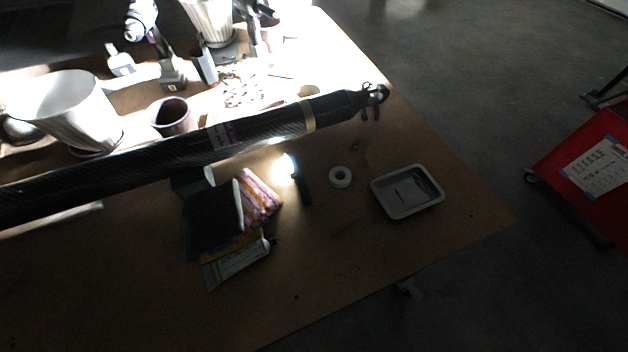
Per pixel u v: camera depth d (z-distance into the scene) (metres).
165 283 0.521
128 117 0.794
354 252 0.552
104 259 0.549
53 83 0.644
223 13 0.905
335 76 0.892
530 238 1.510
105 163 0.531
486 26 2.890
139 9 0.676
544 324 1.265
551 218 1.579
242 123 0.593
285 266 0.537
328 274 0.527
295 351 1.213
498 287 1.362
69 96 0.675
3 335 0.473
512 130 1.995
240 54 0.983
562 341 1.225
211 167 0.683
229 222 0.547
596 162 1.302
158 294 0.509
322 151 0.710
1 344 0.465
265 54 0.879
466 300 1.328
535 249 1.473
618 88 2.264
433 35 2.793
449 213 0.601
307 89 0.811
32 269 0.539
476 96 2.223
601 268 1.411
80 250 0.561
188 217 0.581
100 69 0.937
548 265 1.423
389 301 1.329
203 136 0.572
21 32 2.916
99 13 3.158
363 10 3.134
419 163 0.684
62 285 0.520
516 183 1.723
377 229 0.581
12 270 0.538
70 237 0.577
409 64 2.497
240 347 0.459
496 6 3.159
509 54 2.575
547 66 2.456
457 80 2.350
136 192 0.642
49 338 0.469
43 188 0.503
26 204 0.499
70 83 0.659
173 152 0.556
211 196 0.585
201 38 0.735
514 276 1.392
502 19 2.975
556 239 1.505
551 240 1.502
